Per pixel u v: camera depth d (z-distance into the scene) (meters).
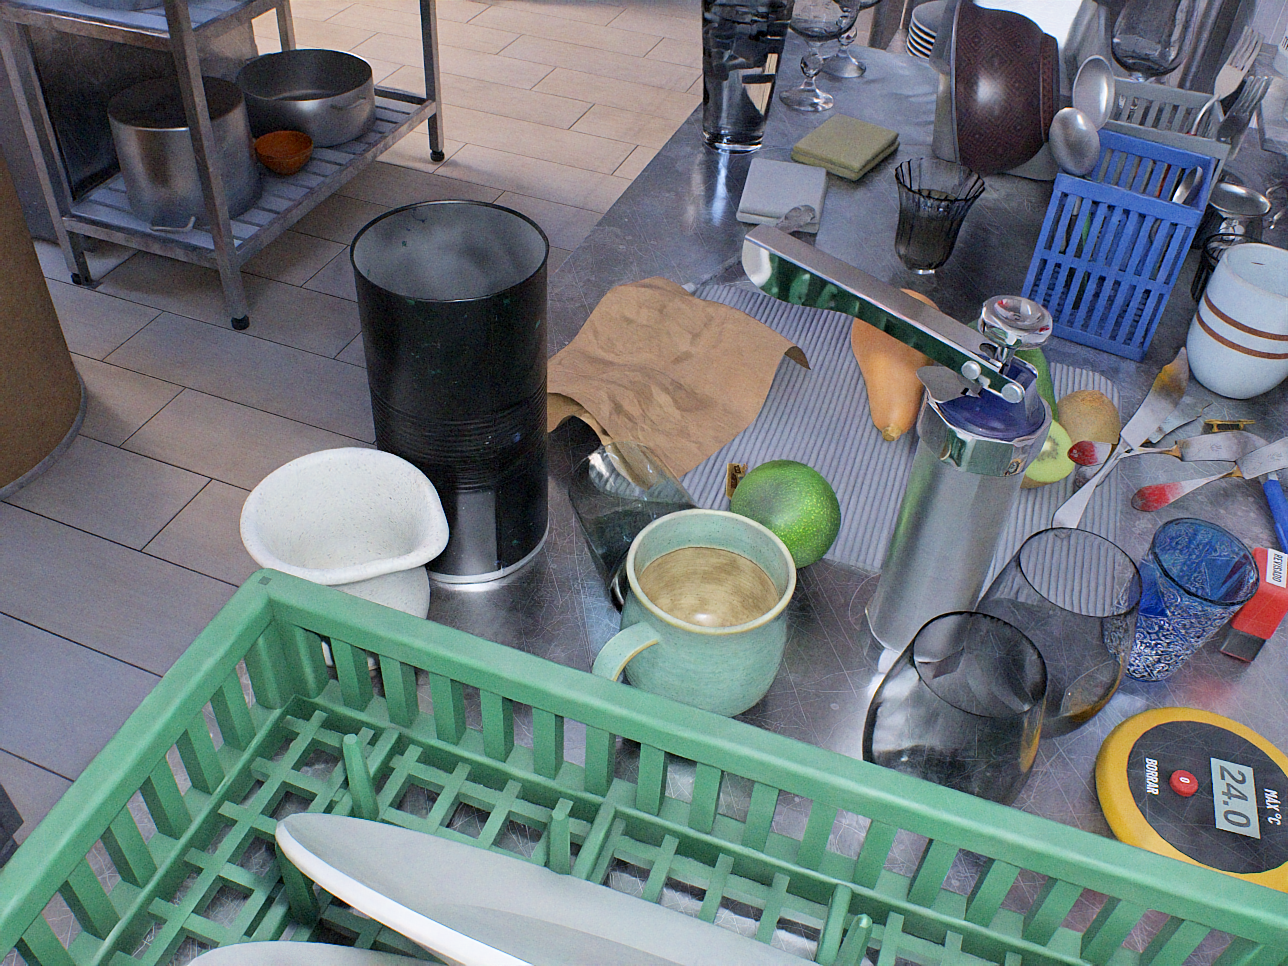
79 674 1.669
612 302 0.866
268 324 2.368
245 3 2.074
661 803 0.539
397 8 3.788
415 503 0.600
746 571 0.616
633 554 0.571
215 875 0.508
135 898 0.489
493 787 0.566
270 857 0.533
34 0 2.051
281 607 0.530
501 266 0.634
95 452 2.040
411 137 3.057
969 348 0.519
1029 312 0.506
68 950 0.469
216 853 0.516
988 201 1.077
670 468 0.747
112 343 2.290
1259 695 0.640
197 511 1.942
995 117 0.916
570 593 0.671
